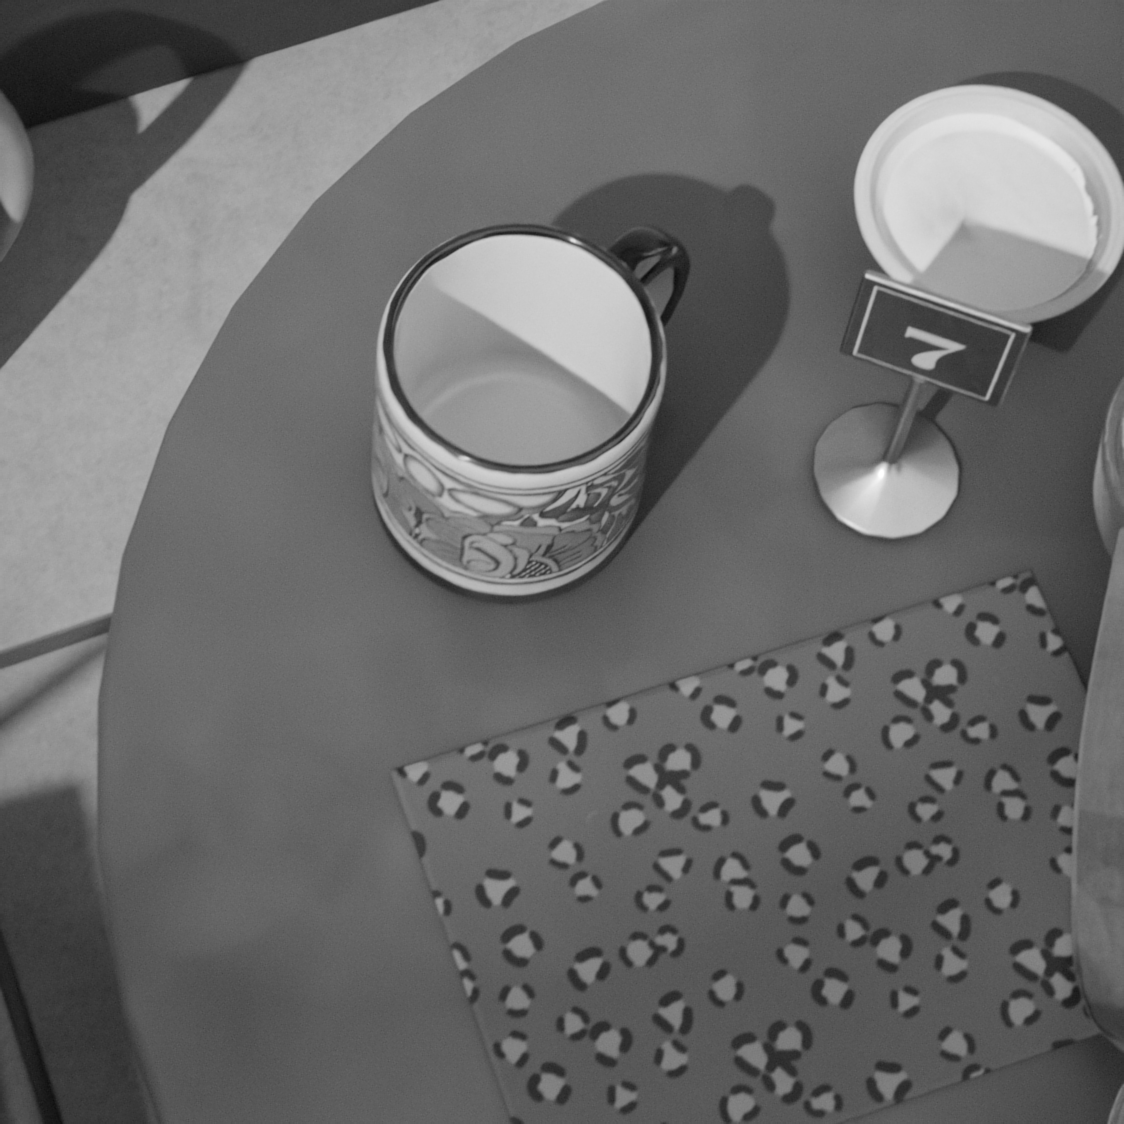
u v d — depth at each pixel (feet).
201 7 6.148
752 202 3.535
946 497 3.339
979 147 3.462
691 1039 3.045
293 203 6.216
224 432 3.375
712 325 3.454
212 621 3.264
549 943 3.091
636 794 3.171
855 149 3.573
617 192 3.538
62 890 5.498
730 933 3.100
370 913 3.109
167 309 6.089
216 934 3.095
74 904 5.486
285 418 3.385
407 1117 3.008
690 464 3.367
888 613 3.284
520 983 3.070
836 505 3.332
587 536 3.180
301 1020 3.053
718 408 3.402
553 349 3.352
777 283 3.482
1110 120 3.600
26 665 5.712
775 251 3.503
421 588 3.287
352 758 3.191
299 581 3.289
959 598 3.287
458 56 6.401
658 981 3.074
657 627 3.270
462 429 3.357
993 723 3.217
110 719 3.207
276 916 3.105
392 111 6.330
